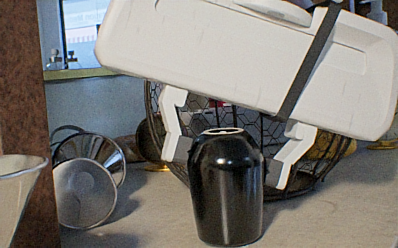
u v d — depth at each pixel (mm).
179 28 316
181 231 370
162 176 565
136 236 366
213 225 324
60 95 695
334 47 339
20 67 308
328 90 336
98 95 763
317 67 334
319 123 338
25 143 310
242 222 322
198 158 323
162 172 587
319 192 448
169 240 352
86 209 404
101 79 769
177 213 416
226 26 324
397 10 1840
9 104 300
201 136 331
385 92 341
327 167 430
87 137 452
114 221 407
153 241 352
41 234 320
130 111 831
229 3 322
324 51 337
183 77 318
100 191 408
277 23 329
